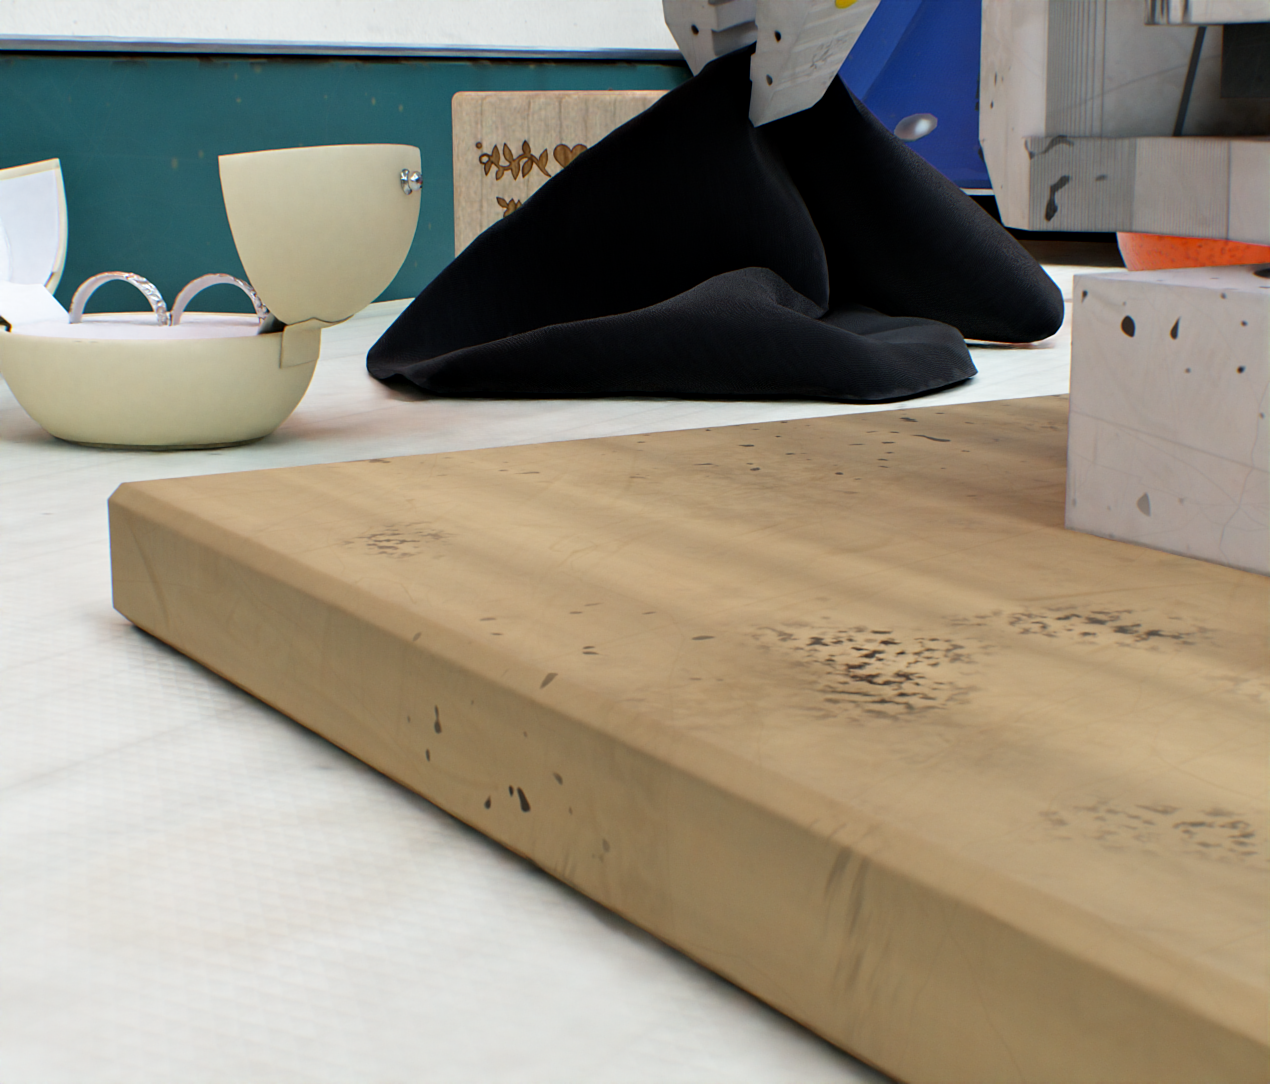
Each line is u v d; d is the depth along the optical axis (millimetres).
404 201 327
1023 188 213
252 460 326
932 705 140
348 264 322
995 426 256
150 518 212
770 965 126
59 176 365
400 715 167
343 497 214
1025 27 212
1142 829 117
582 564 183
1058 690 144
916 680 146
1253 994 96
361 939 141
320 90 547
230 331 334
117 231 494
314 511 207
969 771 127
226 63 518
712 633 159
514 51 612
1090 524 194
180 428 330
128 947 140
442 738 161
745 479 222
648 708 140
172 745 184
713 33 419
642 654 154
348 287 325
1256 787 124
